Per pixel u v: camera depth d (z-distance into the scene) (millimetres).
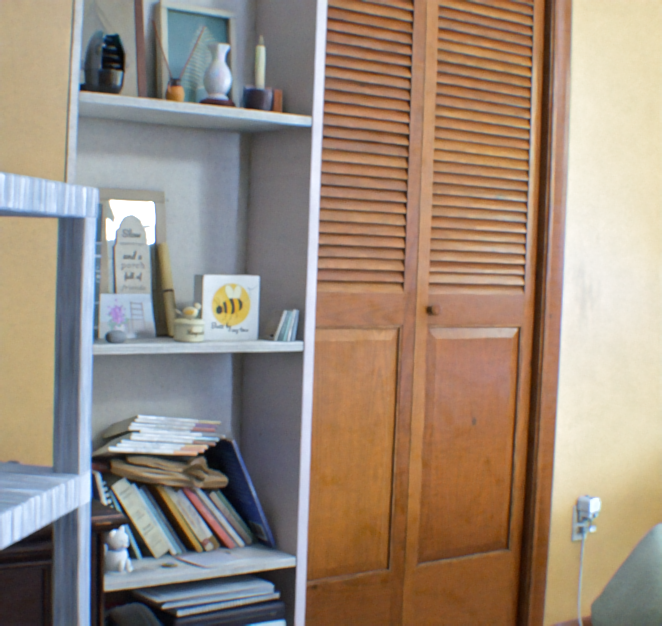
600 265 3546
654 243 3694
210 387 2764
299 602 2637
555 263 3409
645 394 3715
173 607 2492
